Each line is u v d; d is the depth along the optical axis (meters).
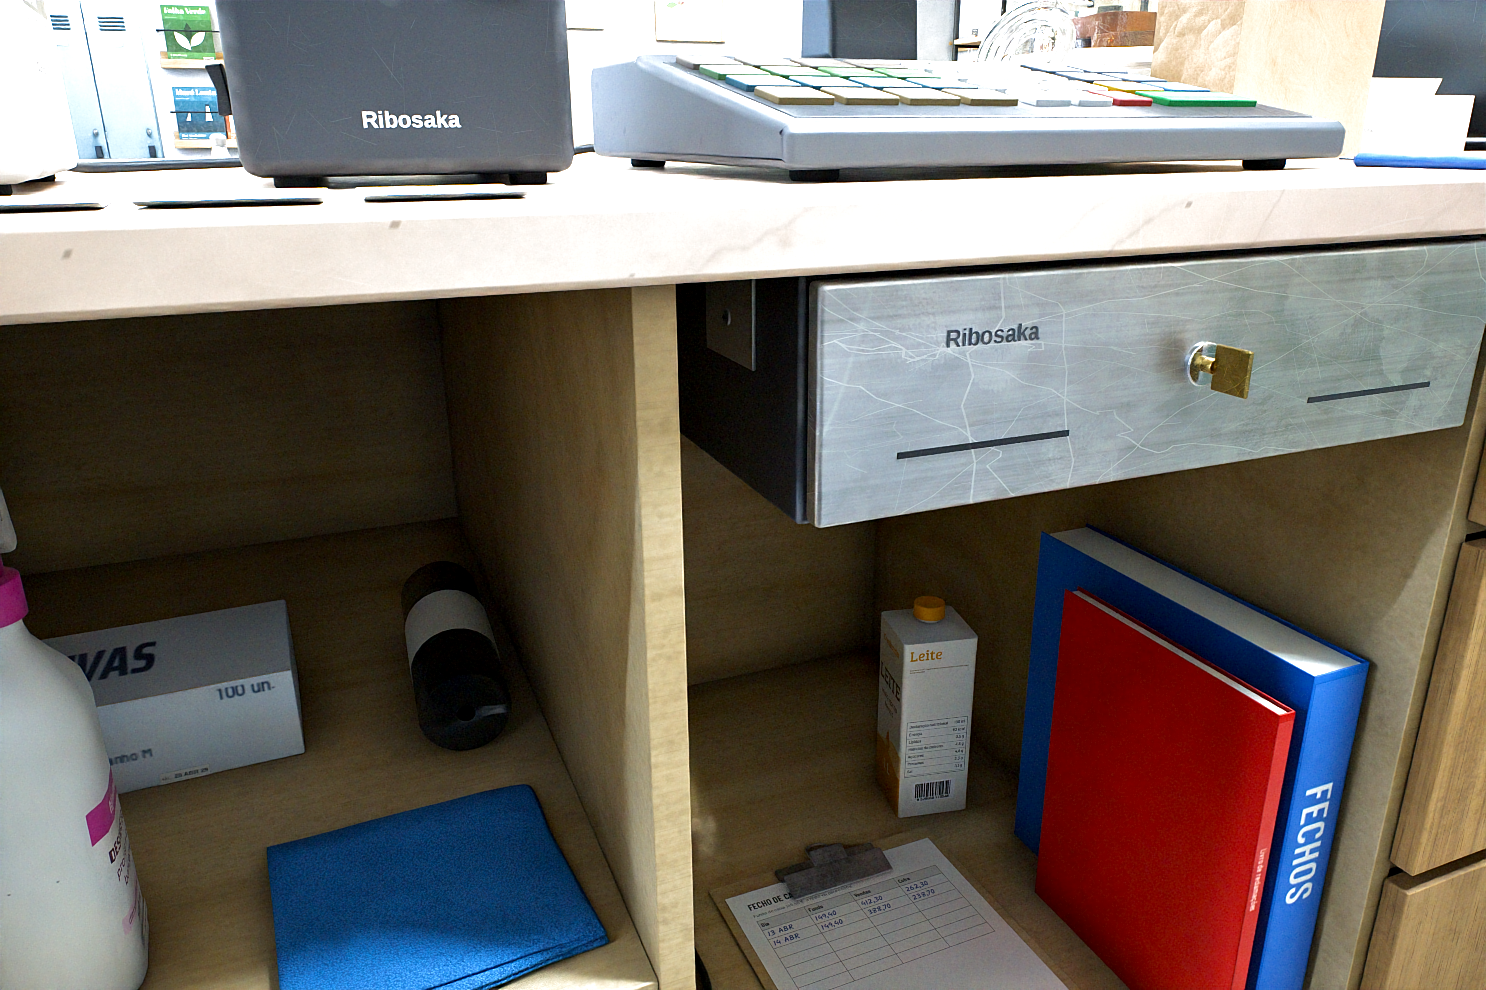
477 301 0.775
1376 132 0.963
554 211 0.357
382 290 0.343
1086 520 0.950
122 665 0.679
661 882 0.486
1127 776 0.803
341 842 0.580
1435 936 0.741
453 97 0.449
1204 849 0.737
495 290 0.357
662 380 0.413
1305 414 0.538
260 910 0.553
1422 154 0.605
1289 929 0.746
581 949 0.520
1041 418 0.473
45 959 0.462
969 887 0.941
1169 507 0.852
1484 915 0.760
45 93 0.458
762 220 0.386
